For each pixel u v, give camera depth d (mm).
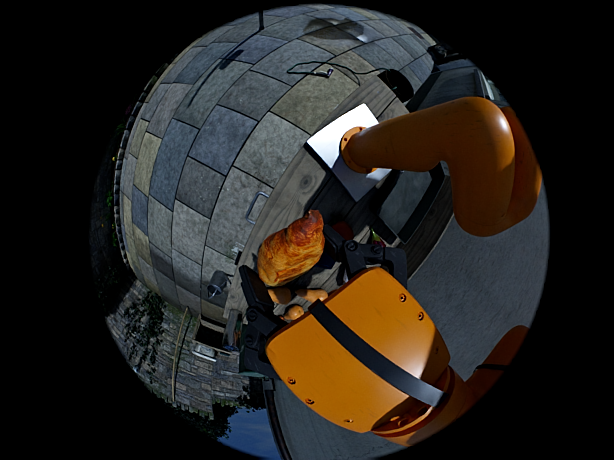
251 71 416
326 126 230
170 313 1127
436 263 332
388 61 438
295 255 90
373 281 73
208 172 807
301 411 277
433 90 433
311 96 716
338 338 53
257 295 86
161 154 472
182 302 1327
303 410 280
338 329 57
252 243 335
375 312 60
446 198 345
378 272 76
